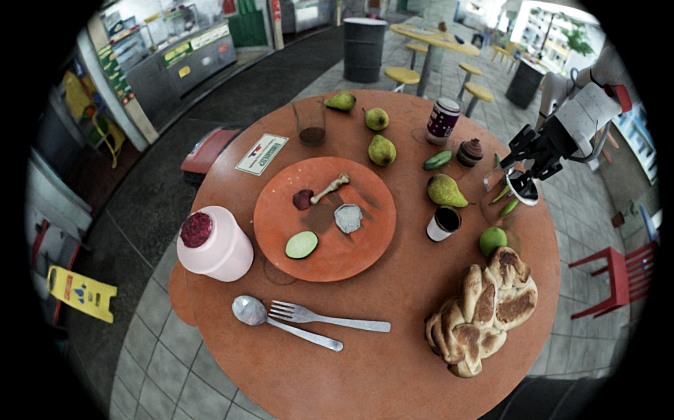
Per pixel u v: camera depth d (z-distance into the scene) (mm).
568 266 996
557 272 295
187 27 1676
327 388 224
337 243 334
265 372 232
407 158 446
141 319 812
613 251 585
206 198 386
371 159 416
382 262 324
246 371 229
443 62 2896
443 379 223
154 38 2522
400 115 538
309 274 291
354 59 1905
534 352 219
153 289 928
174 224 1174
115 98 1040
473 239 344
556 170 260
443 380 223
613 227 1156
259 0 2157
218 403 645
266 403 205
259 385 220
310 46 3081
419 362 241
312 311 284
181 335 814
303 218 357
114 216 1191
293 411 202
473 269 256
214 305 278
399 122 519
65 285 440
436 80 2351
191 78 1960
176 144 1635
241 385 216
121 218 1183
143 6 1594
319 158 407
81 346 512
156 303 885
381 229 335
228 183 406
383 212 352
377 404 210
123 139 1736
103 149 1813
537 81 1782
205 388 678
